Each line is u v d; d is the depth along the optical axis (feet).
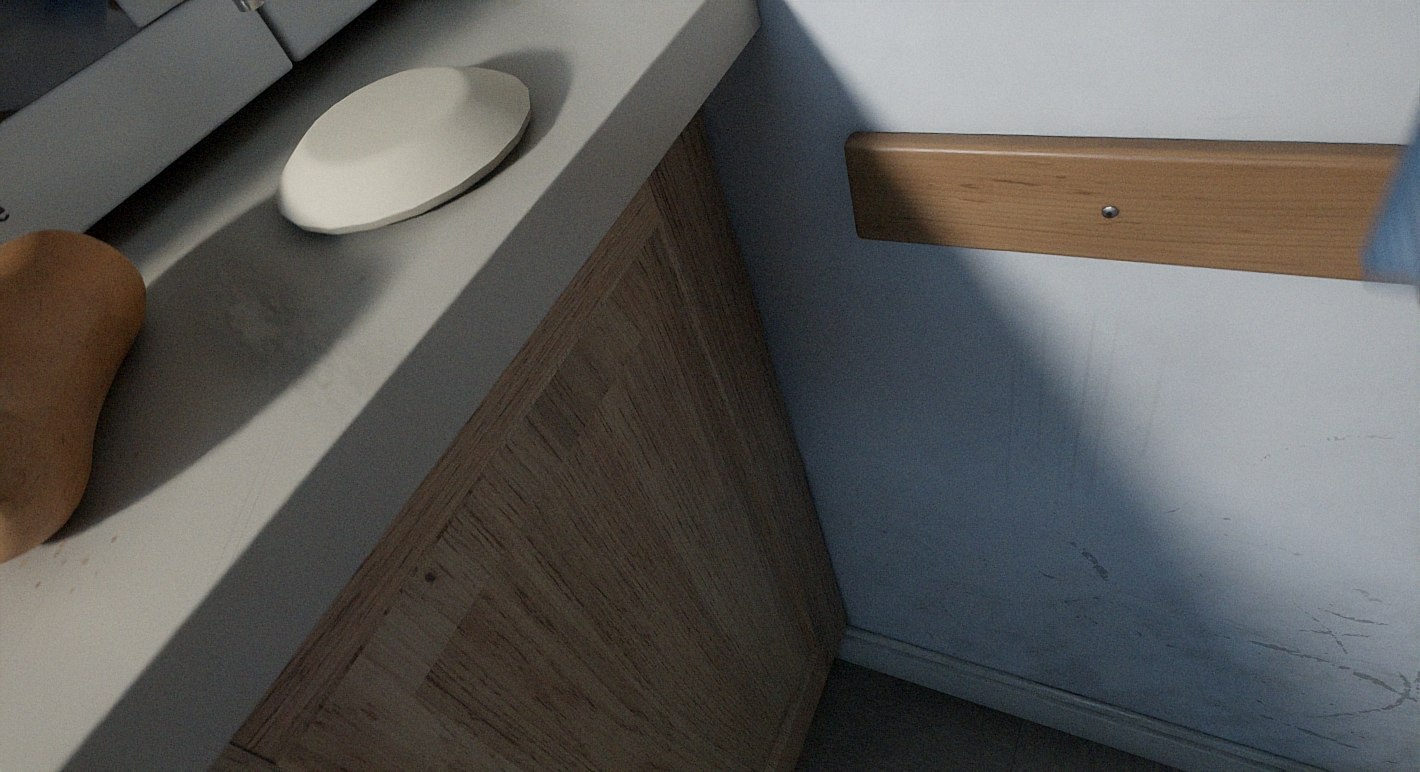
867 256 1.733
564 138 1.060
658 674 1.859
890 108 1.439
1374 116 1.138
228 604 0.710
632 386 1.552
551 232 1.008
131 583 0.721
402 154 1.002
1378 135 1.154
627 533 1.628
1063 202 1.382
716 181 1.700
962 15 1.263
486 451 1.214
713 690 2.167
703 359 1.814
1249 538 1.926
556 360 1.326
